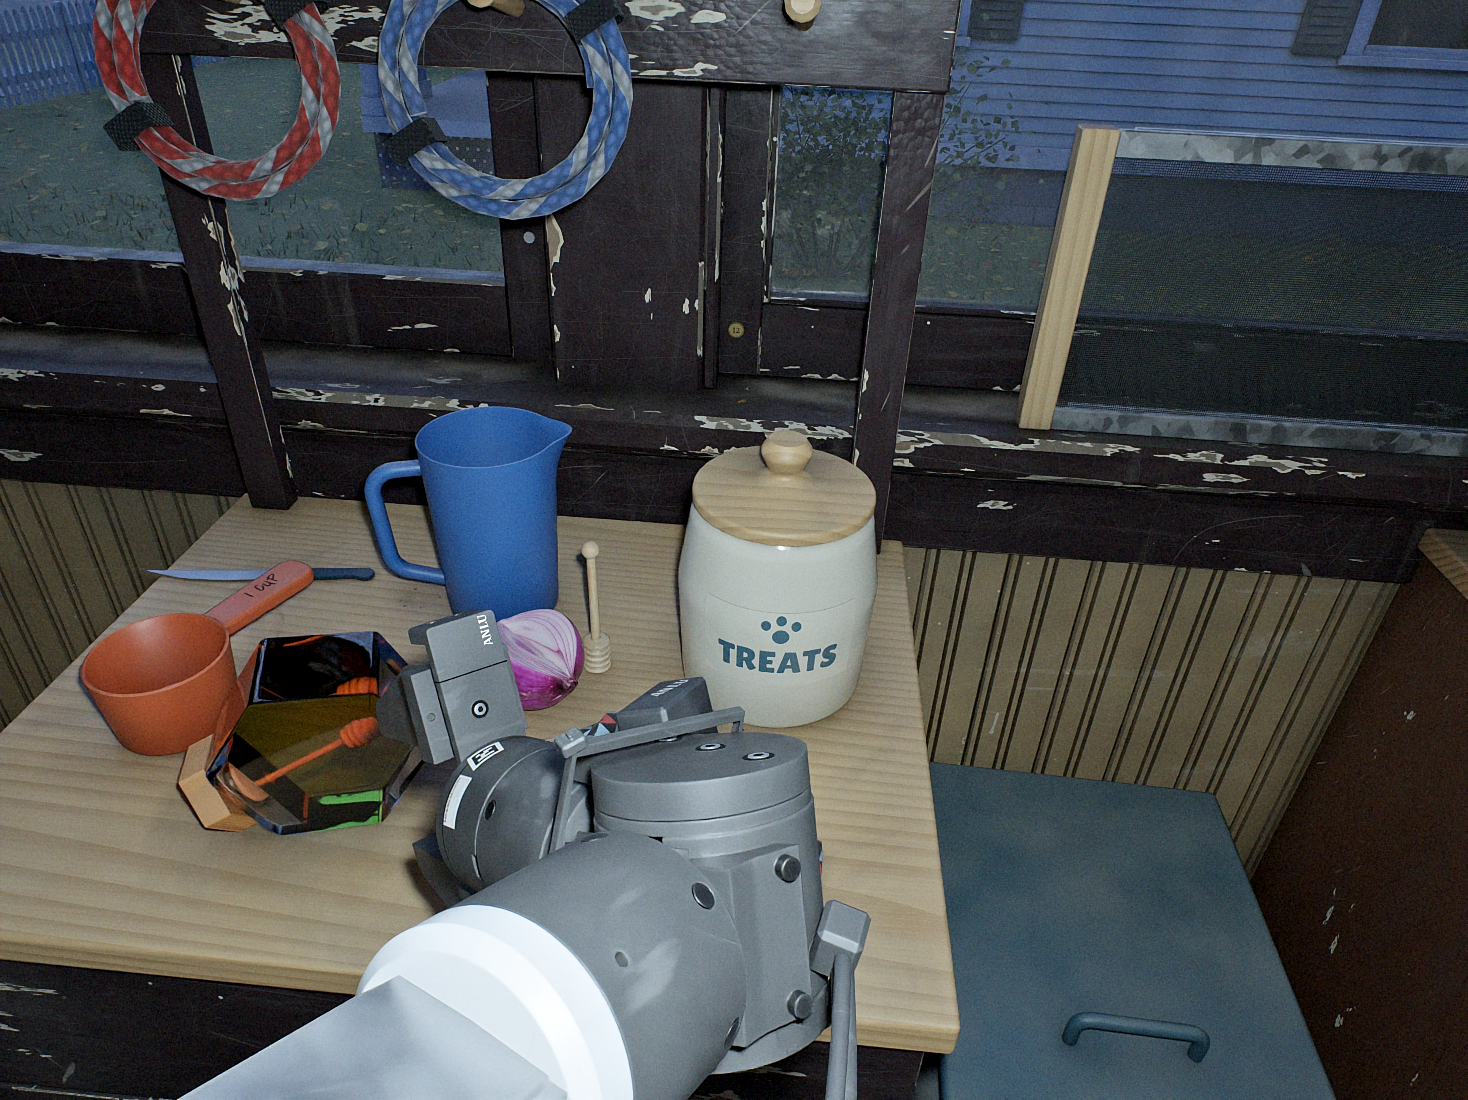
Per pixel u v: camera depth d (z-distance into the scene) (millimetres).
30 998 569
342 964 512
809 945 237
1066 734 1097
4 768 617
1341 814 1014
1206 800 1014
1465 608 854
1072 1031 775
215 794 551
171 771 620
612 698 692
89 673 616
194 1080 607
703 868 218
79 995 563
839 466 659
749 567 602
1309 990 1048
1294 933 1085
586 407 865
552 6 603
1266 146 723
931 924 545
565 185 636
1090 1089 756
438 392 881
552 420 728
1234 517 909
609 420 862
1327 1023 1011
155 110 644
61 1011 574
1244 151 726
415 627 353
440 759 352
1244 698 1049
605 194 813
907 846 590
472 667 349
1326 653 1007
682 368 893
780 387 918
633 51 641
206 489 988
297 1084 142
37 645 1155
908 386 931
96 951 518
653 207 816
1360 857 977
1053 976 836
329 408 878
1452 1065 829
